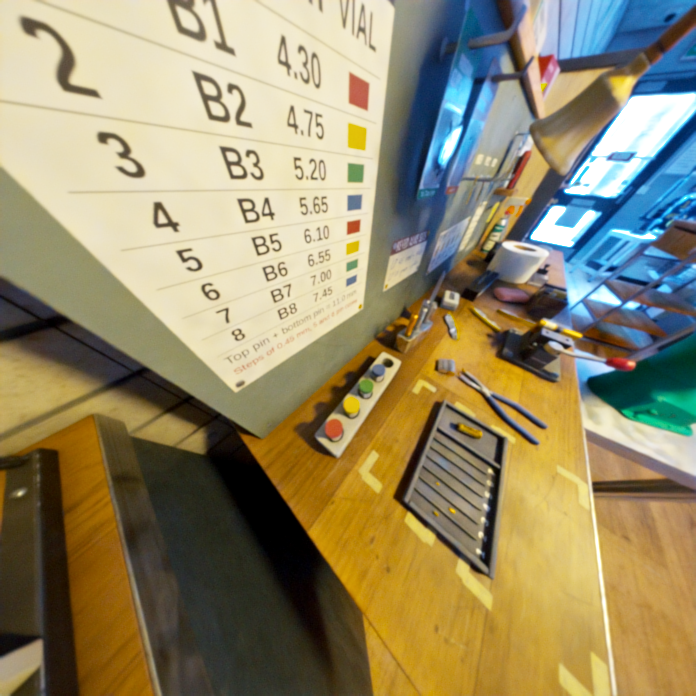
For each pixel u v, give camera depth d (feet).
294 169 0.371
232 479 1.451
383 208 0.663
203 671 0.462
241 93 0.267
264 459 0.791
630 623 2.137
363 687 0.964
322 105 0.352
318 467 0.782
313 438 0.862
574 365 1.299
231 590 0.741
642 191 8.333
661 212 7.354
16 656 0.347
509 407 1.036
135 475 0.708
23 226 0.199
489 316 1.673
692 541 2.664
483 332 1.502
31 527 0.492
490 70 0.595
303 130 0.349
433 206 0.982
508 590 0.581
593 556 0.644
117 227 0.244
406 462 0.814
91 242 0.234
